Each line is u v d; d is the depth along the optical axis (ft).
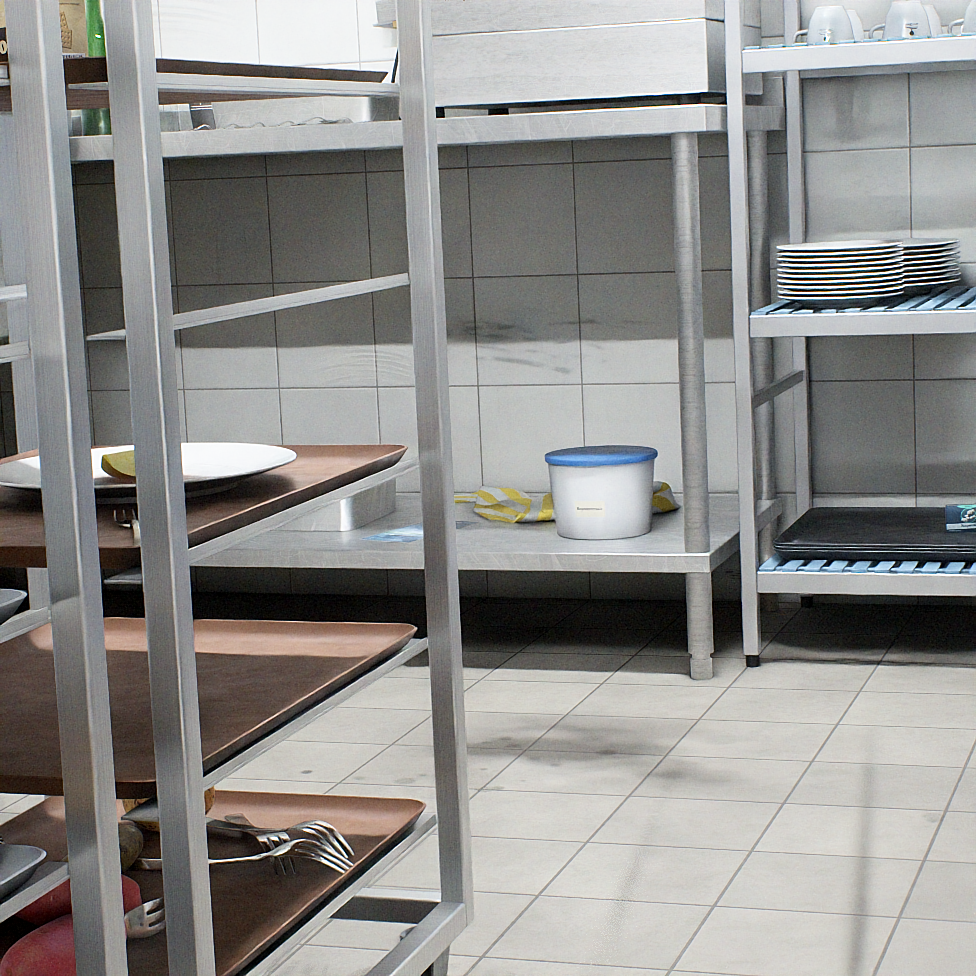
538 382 13.791
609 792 9.703
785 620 13.028
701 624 11.614
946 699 11.040
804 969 7.533
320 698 6.105
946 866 8.526
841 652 12.151
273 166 14.114
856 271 11.496
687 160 11.281
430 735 10.800
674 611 13.423
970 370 12.983
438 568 6.737
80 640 4.631
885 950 7.676
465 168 13.731
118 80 4.867
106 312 14.619
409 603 14.035
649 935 7.922
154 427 4.964
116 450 6.756
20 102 4.491
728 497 13.356
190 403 14.532
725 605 13.530
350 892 6.209
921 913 8.024
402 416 14.097
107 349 14.657
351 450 6.780
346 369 14.166
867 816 9.195
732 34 11.425
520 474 13.915
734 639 12.589
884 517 12.925
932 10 12.360
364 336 14.096
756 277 13.014
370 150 13.901
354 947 7.939
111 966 4.732
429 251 6.598
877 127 12.941
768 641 12.499
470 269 13.817
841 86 12.969
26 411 7.085
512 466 13.923
